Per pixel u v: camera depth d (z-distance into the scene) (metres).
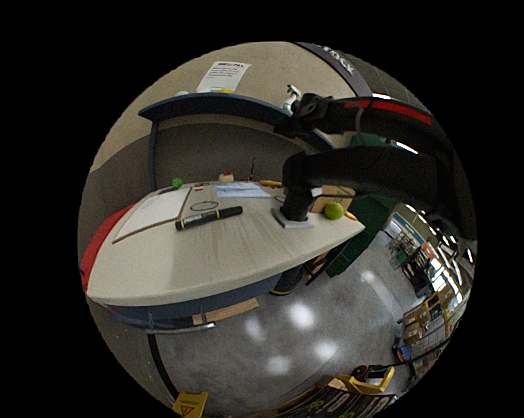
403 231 5.743
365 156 0.054
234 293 0.140
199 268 0.089
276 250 0.144
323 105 0.052
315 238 0.198
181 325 0.233
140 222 0.083
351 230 0.321
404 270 1.904
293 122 0.132
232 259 0.113
